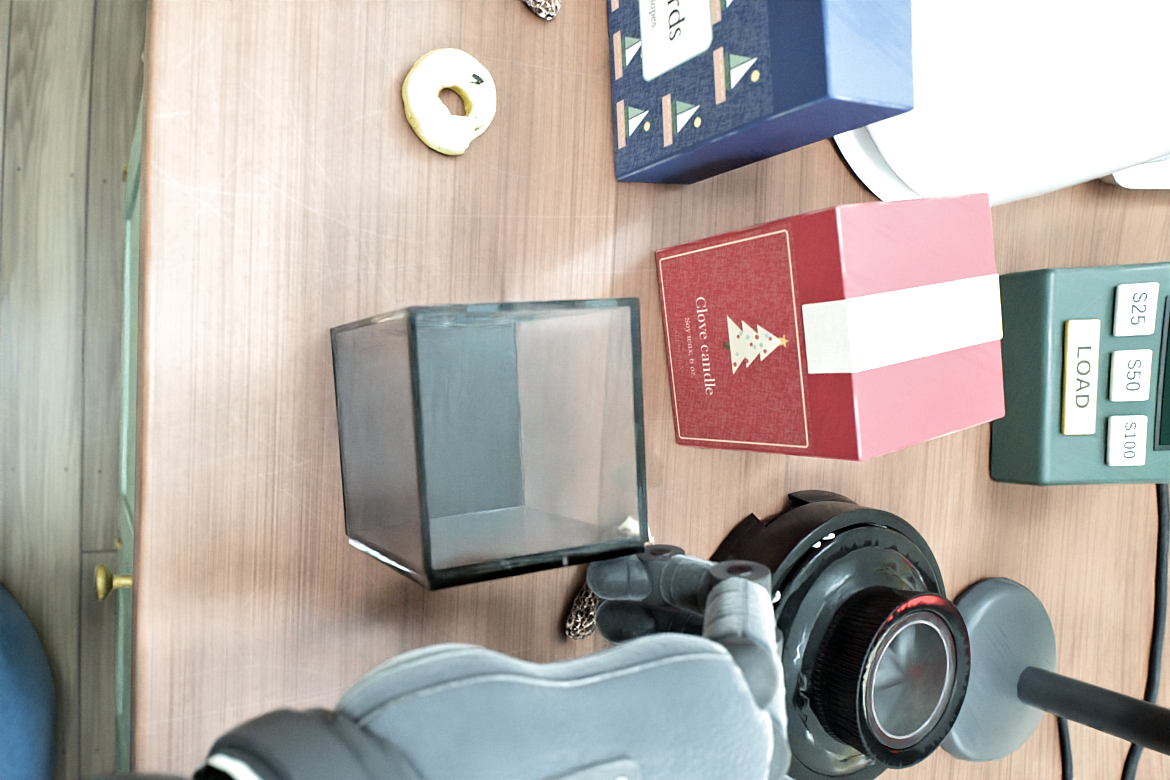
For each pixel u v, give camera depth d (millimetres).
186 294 260
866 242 256
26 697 943
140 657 262
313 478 281
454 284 298
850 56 228
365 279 284
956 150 326
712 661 179
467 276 300
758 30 247
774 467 366
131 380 906
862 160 367
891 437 265
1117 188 463
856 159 367
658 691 172
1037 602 430
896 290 262
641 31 298
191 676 268
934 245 269
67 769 1114
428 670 166
